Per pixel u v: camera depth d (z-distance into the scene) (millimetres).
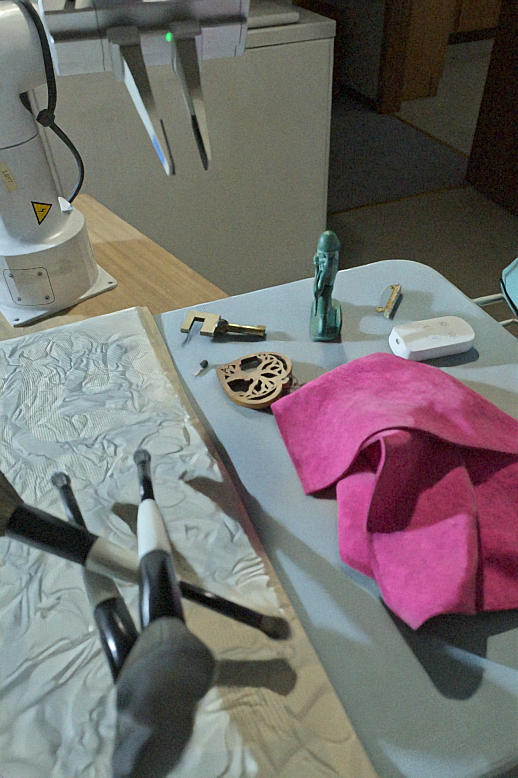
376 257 2271
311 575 291
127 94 1199
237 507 321
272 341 437
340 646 264
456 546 276
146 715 184
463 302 465
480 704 244
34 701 250
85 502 329
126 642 236
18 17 514
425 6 3390
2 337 607
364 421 326
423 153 3056
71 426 375
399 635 267
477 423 333
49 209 599
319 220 1565
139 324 454
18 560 303
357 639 266
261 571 291
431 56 3600
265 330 441
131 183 1320
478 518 299
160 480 338
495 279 2118
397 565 279
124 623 244
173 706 185
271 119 1340
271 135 1365
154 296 654
